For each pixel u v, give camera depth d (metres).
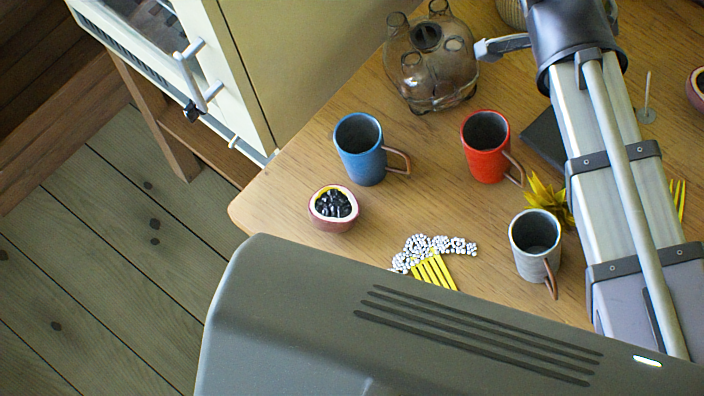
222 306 0.711
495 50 1.540
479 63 1.830
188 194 2.706
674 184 1.724
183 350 2.578
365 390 0.681
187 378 2.555
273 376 0.702
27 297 2.666
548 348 0.699
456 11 1.866
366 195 1.776
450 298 0.732
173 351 2.580
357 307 0.714
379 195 1.773
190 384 2.550
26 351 2.621
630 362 0.698
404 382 0.680
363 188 1.780
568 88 1.335
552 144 1.756
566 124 1.323
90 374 2.585
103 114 2.765
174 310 2.613
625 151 1.254
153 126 2.542
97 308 2.636
